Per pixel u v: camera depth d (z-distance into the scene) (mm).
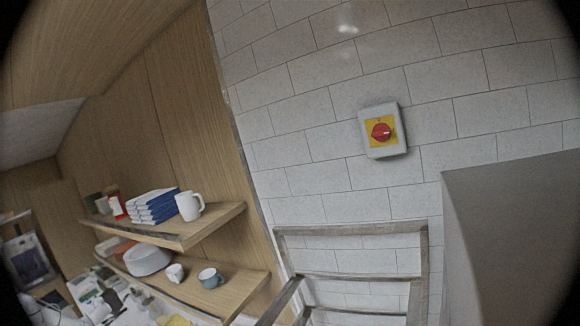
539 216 209
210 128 834
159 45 856
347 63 564
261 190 802
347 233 609
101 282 1605
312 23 571
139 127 1074
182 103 871
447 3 411
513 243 196
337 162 651
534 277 140
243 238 918
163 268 1083
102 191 1661
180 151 953
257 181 799
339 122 617
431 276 605
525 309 117
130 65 994
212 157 869
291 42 612
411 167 562
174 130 937
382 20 494
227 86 749
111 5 527
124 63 971
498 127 435
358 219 668
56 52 577
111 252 1364
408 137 547
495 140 446
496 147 448
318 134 654
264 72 675
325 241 742
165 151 1008
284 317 966
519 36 351
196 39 757
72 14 458
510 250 189
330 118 625
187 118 879
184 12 751
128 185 1322
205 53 755
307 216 746
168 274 897
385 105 494
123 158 1260
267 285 942
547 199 229
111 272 1626
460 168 466
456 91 464
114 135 1254
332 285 782
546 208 214
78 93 1023
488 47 398
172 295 833
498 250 199
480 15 383
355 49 544
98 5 492
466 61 433
